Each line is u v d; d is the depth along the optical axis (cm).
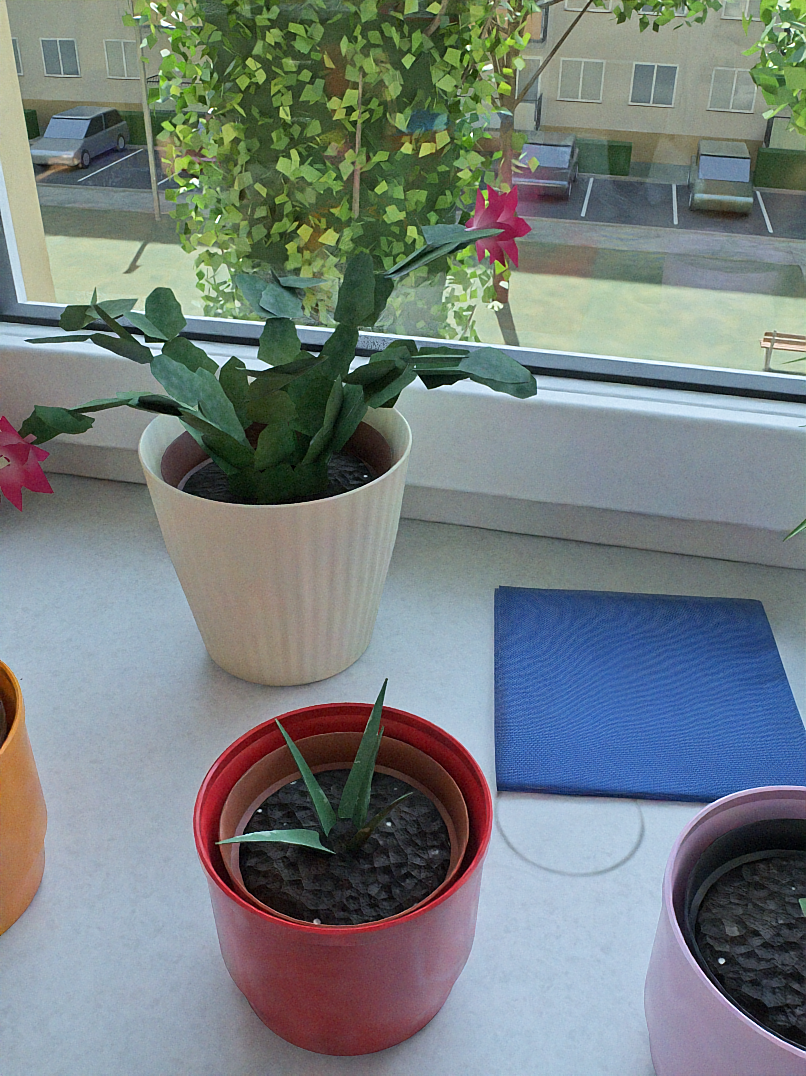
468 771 35.3
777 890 32.7
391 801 35.4
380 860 33.3
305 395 48.3
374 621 52.5
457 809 34.8
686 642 53.0
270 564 44.5
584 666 51.3
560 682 50.1
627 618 54.5
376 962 30.4
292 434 45.7
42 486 39.0
